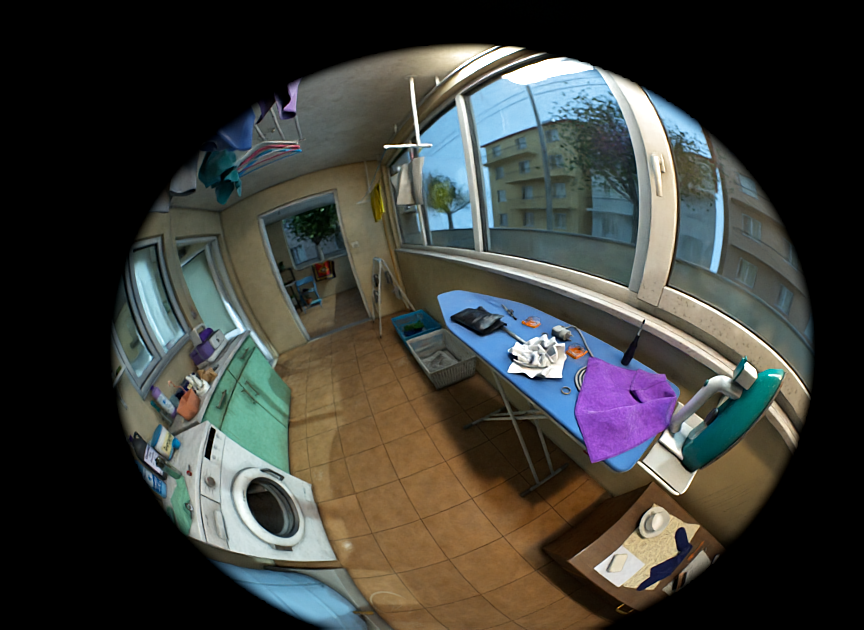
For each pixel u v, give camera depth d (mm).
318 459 1075
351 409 1473
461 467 1053
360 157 1305
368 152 1229
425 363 1791
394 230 2164
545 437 1159
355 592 267
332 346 2318
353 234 2027
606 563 226
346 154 1113
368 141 967
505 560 539
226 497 239
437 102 435
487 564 528
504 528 709
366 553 556
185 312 609
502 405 1419
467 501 868
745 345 184
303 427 1305
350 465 1061
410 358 1975
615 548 269
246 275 1535
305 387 1712
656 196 244
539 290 772
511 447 1135
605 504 630
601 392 390
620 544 276
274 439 952
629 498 478
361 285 2466
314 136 545
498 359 539
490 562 538
